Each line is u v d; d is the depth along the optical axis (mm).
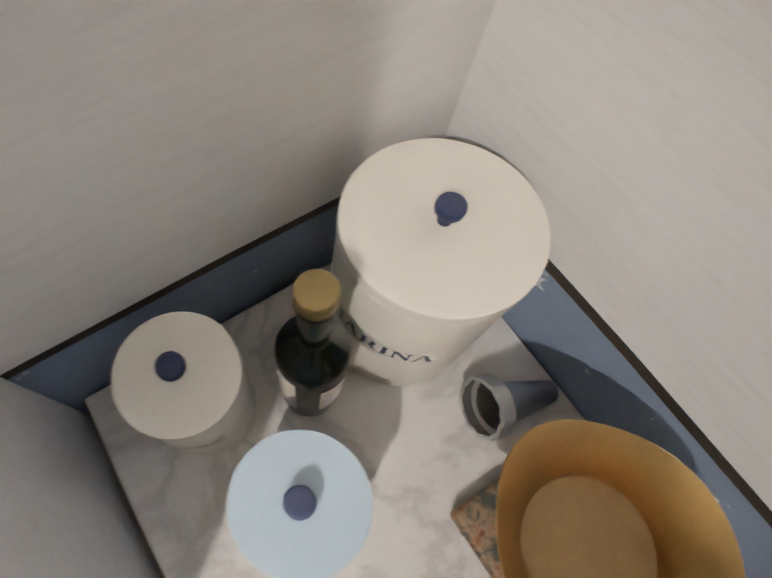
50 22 239
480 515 531
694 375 431
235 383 445
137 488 579
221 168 407
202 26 287
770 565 457
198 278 542
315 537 395
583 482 438
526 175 494
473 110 512
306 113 407
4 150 284
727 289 365
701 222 358
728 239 346
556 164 453
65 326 476
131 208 388
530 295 587
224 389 443
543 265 407
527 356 636
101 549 480
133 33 268
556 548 417
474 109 510
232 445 576
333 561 388
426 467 585
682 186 357
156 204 400
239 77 336
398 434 600
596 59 367
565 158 440
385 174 444
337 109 424
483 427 596
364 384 624
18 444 436
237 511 403
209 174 405
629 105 362
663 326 435
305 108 401
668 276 405
